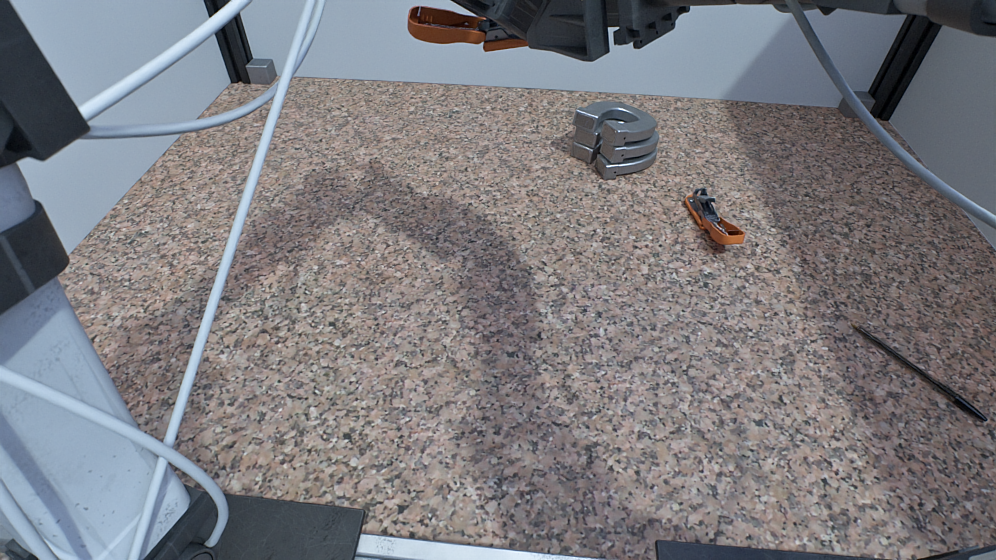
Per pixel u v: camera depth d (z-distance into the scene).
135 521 0.246
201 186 0.794
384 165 0.835
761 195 0.789
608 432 0.518
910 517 0.461
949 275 0.674
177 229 0.724
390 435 0.514
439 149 0.868
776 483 0.483
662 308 0.631
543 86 1.016
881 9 0.204
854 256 0.698
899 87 0.908
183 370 0.564
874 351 0.589
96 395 0.217
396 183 0.802
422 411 0.533
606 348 0.590
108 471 0.231
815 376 0.565
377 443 0.508
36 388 0.164
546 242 0.711
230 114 0.240
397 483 0.481
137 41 0.776
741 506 0.468
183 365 0.568
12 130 0.145
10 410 0.185
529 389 0.552
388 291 0.647
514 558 0.400
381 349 0.586
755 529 0.454
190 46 0.185
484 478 0.485
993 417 0.530
